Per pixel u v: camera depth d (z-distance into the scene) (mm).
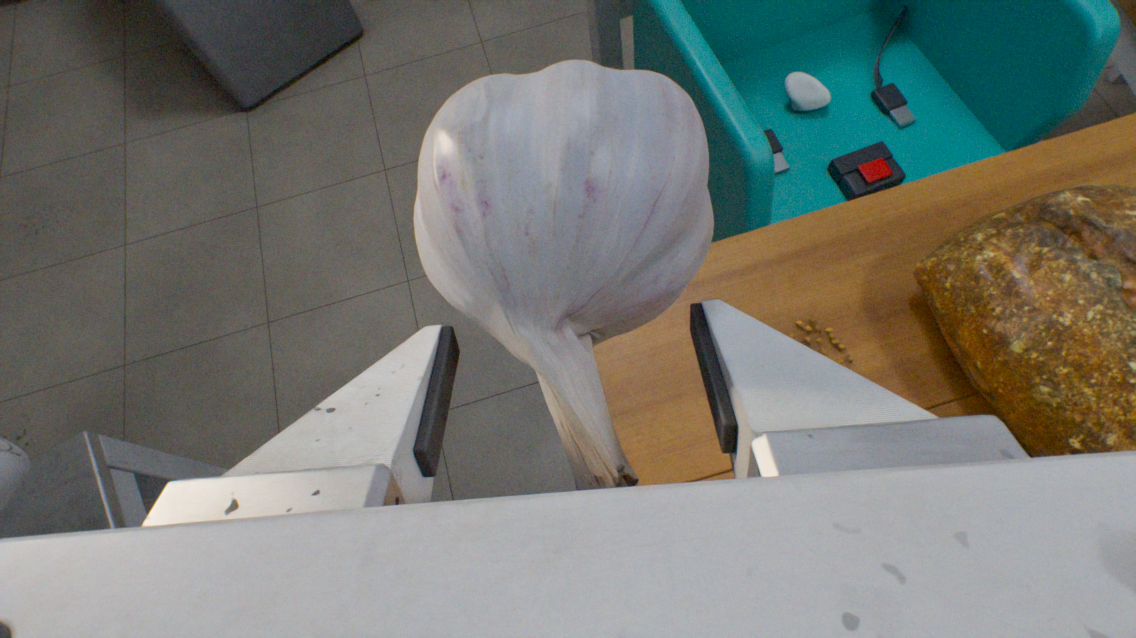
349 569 50
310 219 1385
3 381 1295
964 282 340
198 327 1303
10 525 554
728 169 548
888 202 424
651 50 628
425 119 1468
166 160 1490
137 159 1499
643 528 50
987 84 645
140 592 51
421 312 1269
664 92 91
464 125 89
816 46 733
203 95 1562
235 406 1226
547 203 86
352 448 84
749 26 705
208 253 1374
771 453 72
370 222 1368
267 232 1382
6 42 1701
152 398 1249
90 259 1396
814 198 653
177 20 1283
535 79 93
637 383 390
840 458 71
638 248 91
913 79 701
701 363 103
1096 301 298
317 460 83
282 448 86
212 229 1399
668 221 90
